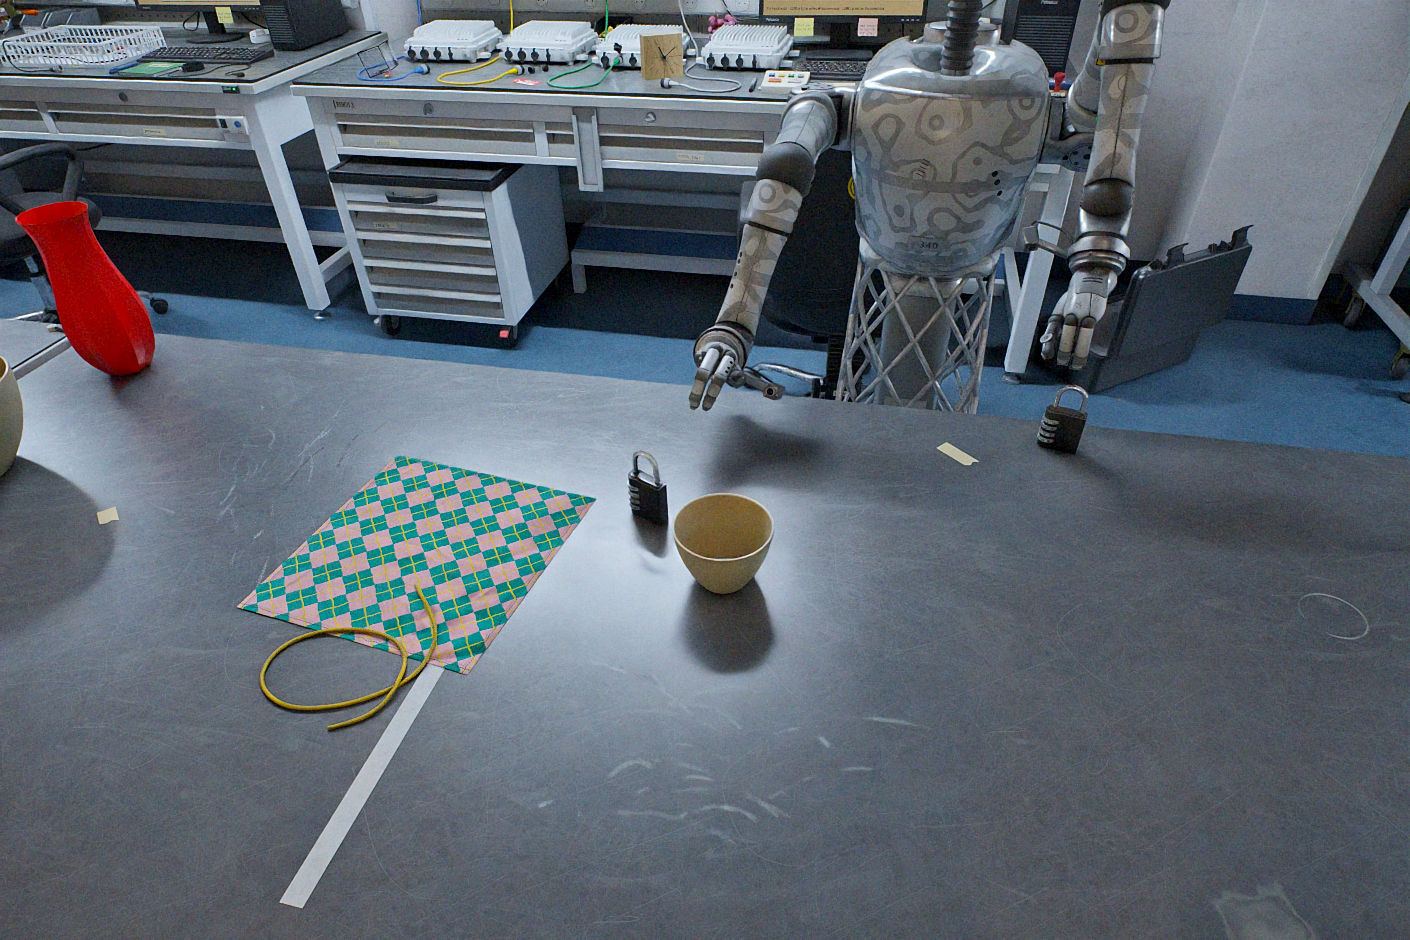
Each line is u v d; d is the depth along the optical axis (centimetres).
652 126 246.9
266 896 60.8
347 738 71.4
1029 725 71.3
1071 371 269.8
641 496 91.5
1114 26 89.1
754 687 74.9
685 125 244.0
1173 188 305.8
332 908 60.1
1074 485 96.7
